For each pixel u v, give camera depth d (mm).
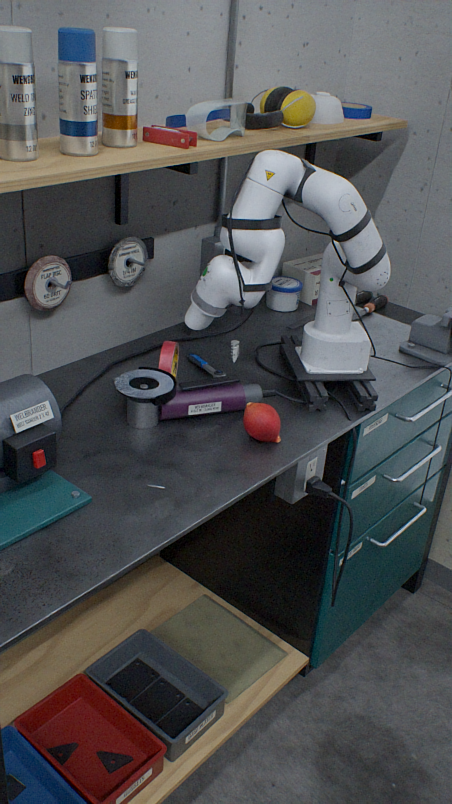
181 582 2192
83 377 1697
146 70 1608
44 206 1540
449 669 2214
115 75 1385
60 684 1852
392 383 1782
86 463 1406
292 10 1881
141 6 1539
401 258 2225
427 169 2085
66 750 1688
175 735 1740
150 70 1616
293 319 2075
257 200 1427
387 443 1806
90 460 1415
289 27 1896
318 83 2067
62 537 1221
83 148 1353
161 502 1320
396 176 2152
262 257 1473
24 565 1158
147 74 1614
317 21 1968
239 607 2108
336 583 1632
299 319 2078
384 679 2165
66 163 1309
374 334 2025
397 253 2228
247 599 2073
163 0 1575
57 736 1723
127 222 1702
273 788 1849
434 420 1993
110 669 1872
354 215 1422
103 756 1682
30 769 1638
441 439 2092
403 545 2183
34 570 1150
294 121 1756
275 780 1868
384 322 2103
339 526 1707
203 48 1706
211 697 1819
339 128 1833
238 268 1458
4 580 1127
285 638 2020
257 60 1853
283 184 1430
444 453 2157
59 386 1653
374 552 2019
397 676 2178
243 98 1865
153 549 1212
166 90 1670
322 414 1630
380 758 1942
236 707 1831
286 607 1977
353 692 2117
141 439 1491
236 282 1472
